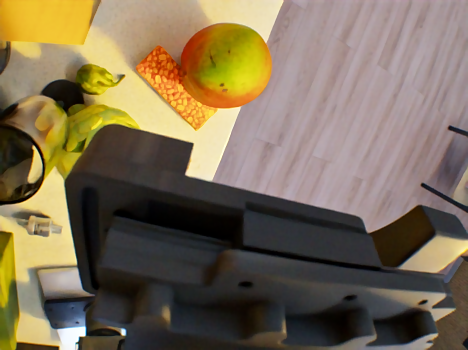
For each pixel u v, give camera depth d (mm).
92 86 310
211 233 57
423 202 2314
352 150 1722
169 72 354
